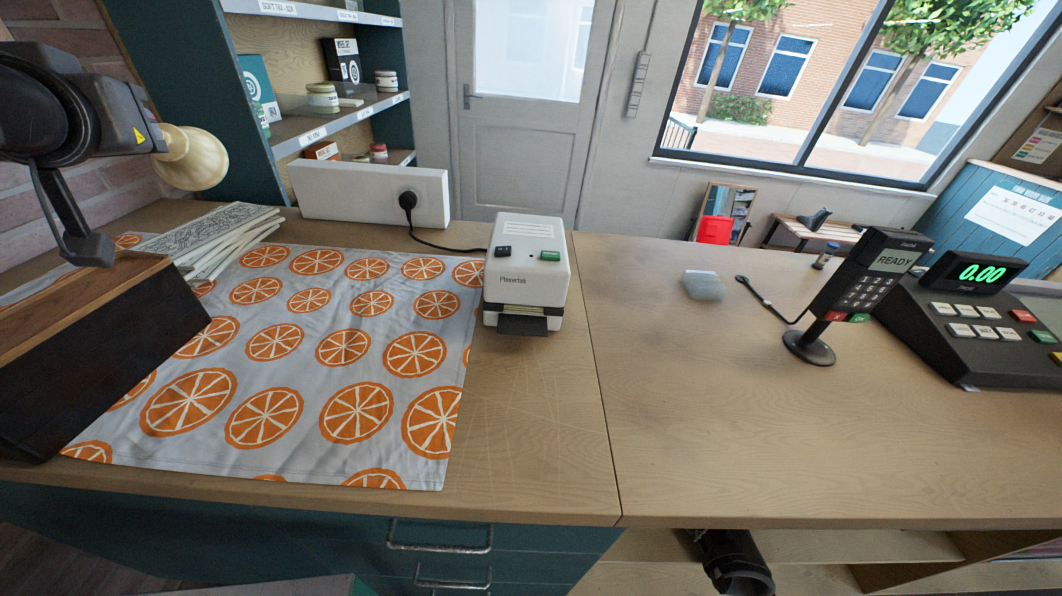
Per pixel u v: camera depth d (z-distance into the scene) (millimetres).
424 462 378
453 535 506
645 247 842
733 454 420
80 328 346
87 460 338
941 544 776
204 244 591
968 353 552
